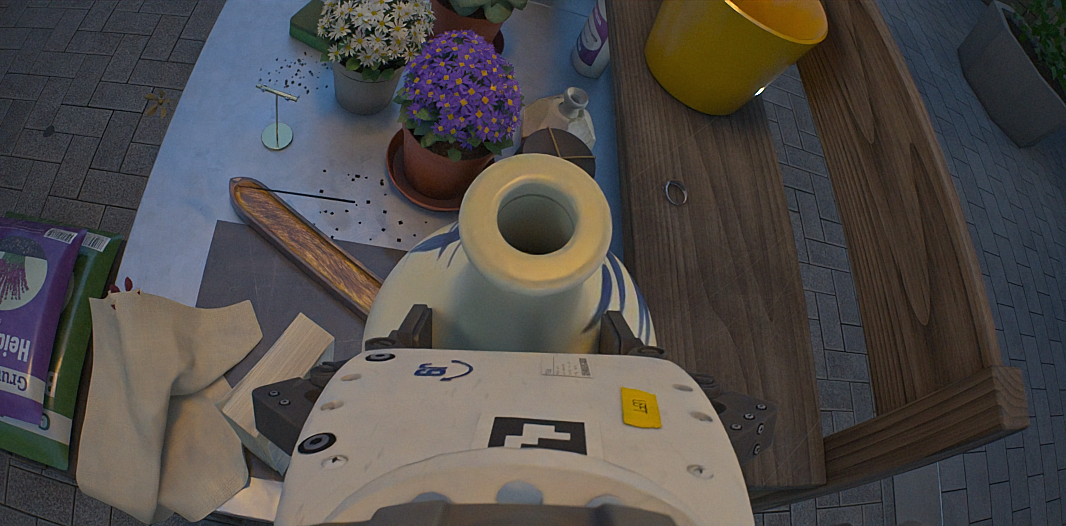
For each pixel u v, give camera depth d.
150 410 0.531
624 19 0.559
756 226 0.494
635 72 0.529
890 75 0.424
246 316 0.665
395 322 0.276
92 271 1.195
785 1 0.505
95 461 0.538
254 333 0.657
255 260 0.698
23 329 0.983
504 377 0.153
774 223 0.503
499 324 0.212
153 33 1.767
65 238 1.122
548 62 0.986
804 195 2.350
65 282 1.099
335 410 0.133
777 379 0.436
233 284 0.677
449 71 0.636
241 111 0.779
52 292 1.053
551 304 0.196
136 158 1.573
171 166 0.713
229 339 0.639
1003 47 3.197
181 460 0.572
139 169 1.563
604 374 0.161
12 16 1.600
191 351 0.587
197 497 0.564
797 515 1.733
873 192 0.436
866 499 1.835
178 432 0.584
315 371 0.191
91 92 1.604
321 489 0.101
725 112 0.531
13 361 0.948
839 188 0.477
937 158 0.377
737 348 0.436
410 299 0.273
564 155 0.662
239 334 0.648
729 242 0.477
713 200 0.491
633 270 0.441
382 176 0.803
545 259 0.173
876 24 0.441
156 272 0.653
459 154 0.689
